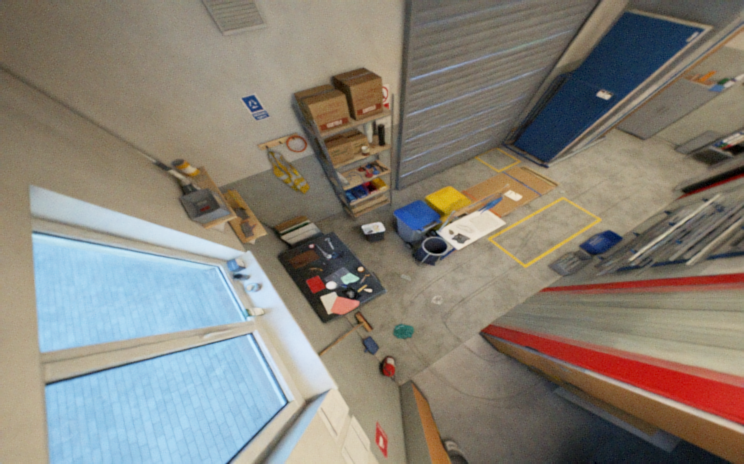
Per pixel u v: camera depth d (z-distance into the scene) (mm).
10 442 317
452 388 2297
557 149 3596
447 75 2052
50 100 998
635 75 2473
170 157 1501
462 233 2333
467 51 1927
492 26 1829
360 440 1030
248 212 1801
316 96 1467
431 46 1719
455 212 1814
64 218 754
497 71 2344
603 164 3918
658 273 1718
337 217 3429
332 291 1944
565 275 2865
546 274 2906
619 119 3556
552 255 3042
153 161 1298
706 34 2137
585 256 2913
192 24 1031
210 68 1200
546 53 2486
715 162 3896
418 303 2743
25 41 860
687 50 2270
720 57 3207
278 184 2245
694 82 3365
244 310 1218
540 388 2284
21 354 385
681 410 789
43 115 886
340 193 2985
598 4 2192
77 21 877
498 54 2136
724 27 2240
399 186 3584
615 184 3676
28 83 950
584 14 2245
